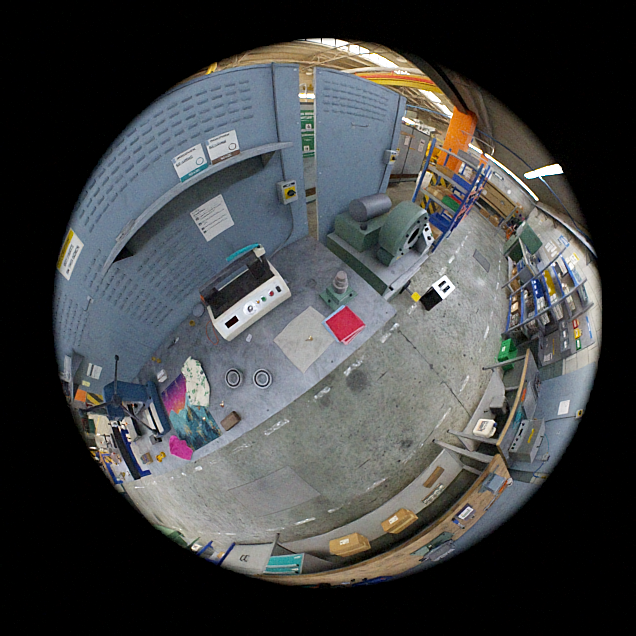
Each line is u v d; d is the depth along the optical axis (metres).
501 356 1.332
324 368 0.631
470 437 0.748
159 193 0.214
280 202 0.643
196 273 0.594
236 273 0.797
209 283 0.500
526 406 0.436
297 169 0.535
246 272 0.681
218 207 0.453
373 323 0.714
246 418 0.527
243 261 0.549
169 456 0.331
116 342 0.305
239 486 0.819
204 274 0.637
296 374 0.618
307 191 2.214
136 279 0.325
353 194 0.889
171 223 0.339
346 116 0.347
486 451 0.648
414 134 1.823
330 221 0.987
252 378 0.602
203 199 0.378
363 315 0.729
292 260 0.860
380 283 0.919
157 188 0.193
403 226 0.641
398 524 0.411
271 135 0.321
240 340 0.669
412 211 0.608
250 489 0.823
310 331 0.694
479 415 0.984
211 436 0.463
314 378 0.614
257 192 0.522
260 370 0.602
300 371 0.624
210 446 0.438
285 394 0.583
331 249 1.118
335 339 0.678
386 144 0.598
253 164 0.398
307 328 0.699
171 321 0.623
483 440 0.583
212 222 0.484
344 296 0.698
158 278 0.429
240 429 0.502
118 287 0.247
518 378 0.933
